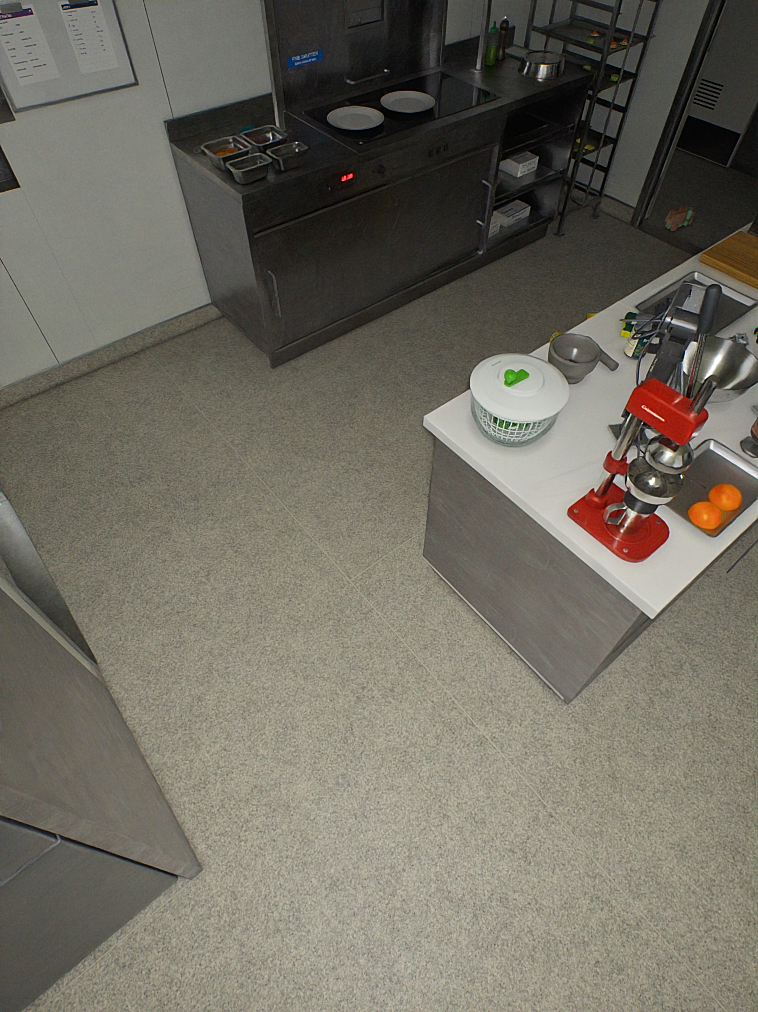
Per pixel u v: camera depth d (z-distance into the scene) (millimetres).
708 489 1526
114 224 2680
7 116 2204
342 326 3219
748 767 1916
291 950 1619
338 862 1743
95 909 1352
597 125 3860
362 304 3167
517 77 3121
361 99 2916
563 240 3892
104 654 2125
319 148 2583
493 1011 1548
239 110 2703
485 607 2074
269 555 2386
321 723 1984
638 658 2135
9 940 1152
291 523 2483
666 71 3400
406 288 3335
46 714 1193
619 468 1343
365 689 2055
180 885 1706
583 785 1876
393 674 2089
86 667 1911
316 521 2491
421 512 2525
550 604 1717
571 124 3366
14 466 2660
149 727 1972
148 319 3079
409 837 1783
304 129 2702
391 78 3079
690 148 4646
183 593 2277
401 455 2724
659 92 3481
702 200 4230
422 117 2790
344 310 3109
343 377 3050
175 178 2724
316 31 2695
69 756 1168
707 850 1774
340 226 2748
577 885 1715
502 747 1943
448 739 1956
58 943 1336
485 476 1587
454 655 2134
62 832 1009
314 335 3097
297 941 1631
